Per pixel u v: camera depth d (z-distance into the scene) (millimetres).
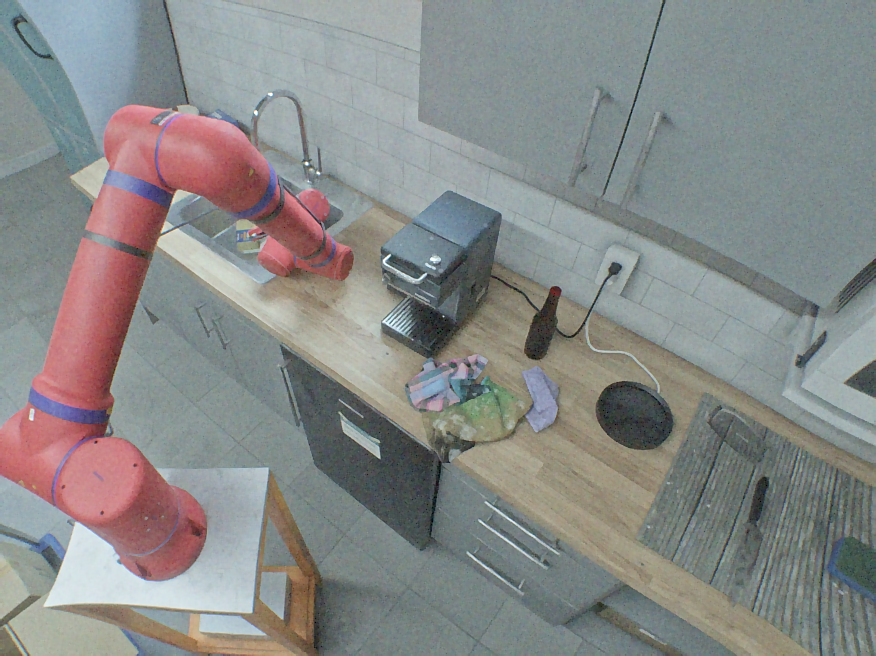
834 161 599
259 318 1384
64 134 2058
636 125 747
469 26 811
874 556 986
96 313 832
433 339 1300
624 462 1151
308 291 1456
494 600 1779
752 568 987
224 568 959
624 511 1077
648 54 673
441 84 918
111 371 887
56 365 818
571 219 1300
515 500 1090
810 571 985
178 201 1697
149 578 921
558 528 1050
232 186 848
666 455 1164
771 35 564
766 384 1221
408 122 1438
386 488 1614
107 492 755
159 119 828
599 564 1034
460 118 939
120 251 839
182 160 808
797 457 1157
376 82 1418
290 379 1541
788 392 783
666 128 721
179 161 810
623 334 1395
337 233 1623
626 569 998
